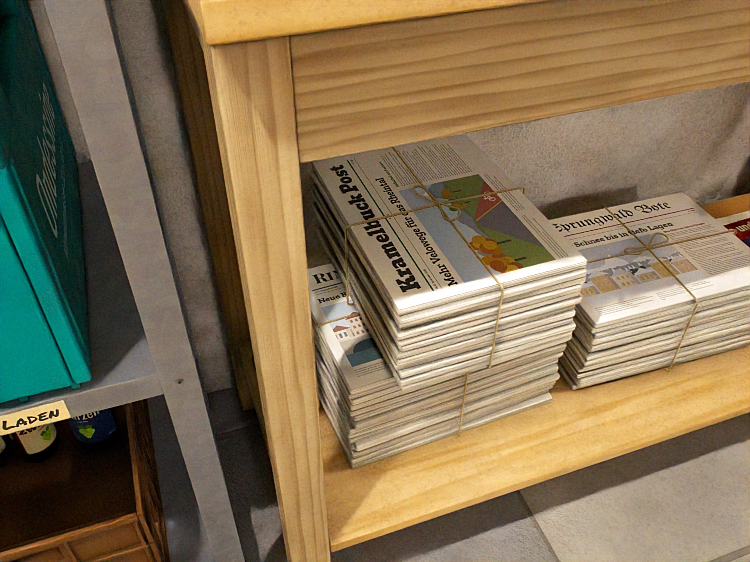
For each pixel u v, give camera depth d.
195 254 1.102
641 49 0.541
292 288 0.567
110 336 0.683
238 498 1.130
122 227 0.534
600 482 1.153
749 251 1.061
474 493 0.914
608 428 0.994
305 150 0.495
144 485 0.879
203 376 1.271
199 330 1.205
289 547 0.829
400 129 0.511
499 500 1.128
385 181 0.912
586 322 0.961
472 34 0.482
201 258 1.113
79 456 1.058
